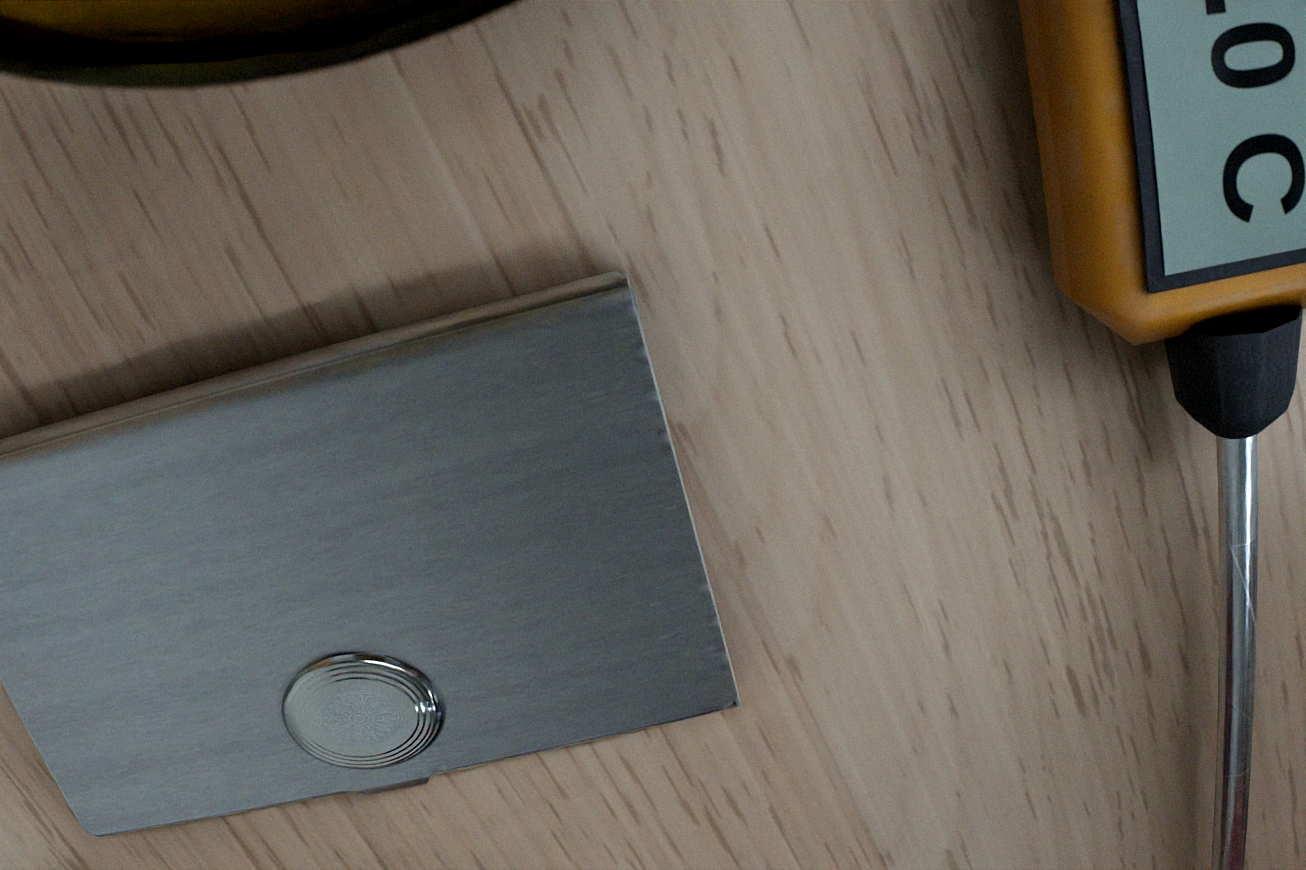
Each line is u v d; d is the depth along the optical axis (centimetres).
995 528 18.0
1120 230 14.4
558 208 15.9
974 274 16.5
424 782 18.3
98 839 19.4
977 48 15.3
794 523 17.8
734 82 15.4
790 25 15.1
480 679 17.6
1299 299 15.2
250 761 18.0
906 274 16.4
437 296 16.2
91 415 16.1
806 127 15.6
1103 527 18.1
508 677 17.6
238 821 19.3
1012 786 19.8
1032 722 19.4
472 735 18.0
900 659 18.7
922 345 16.8
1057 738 19.5
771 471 17.4
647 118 15.5
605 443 16.3
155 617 17.0
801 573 18.1
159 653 17.2
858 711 19.1
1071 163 14.5
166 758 17.9
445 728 17.9
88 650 17.1
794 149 15.7
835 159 15.8
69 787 18.1
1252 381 15.3
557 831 19.7
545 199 15.8
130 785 18.1
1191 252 14.3
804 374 16.9
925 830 20.1
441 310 16.3
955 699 19.1
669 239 16.1
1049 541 18.1
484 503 16.6
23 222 15.4
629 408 16.2
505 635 17.4
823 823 19.9
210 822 19.3
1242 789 18.6
